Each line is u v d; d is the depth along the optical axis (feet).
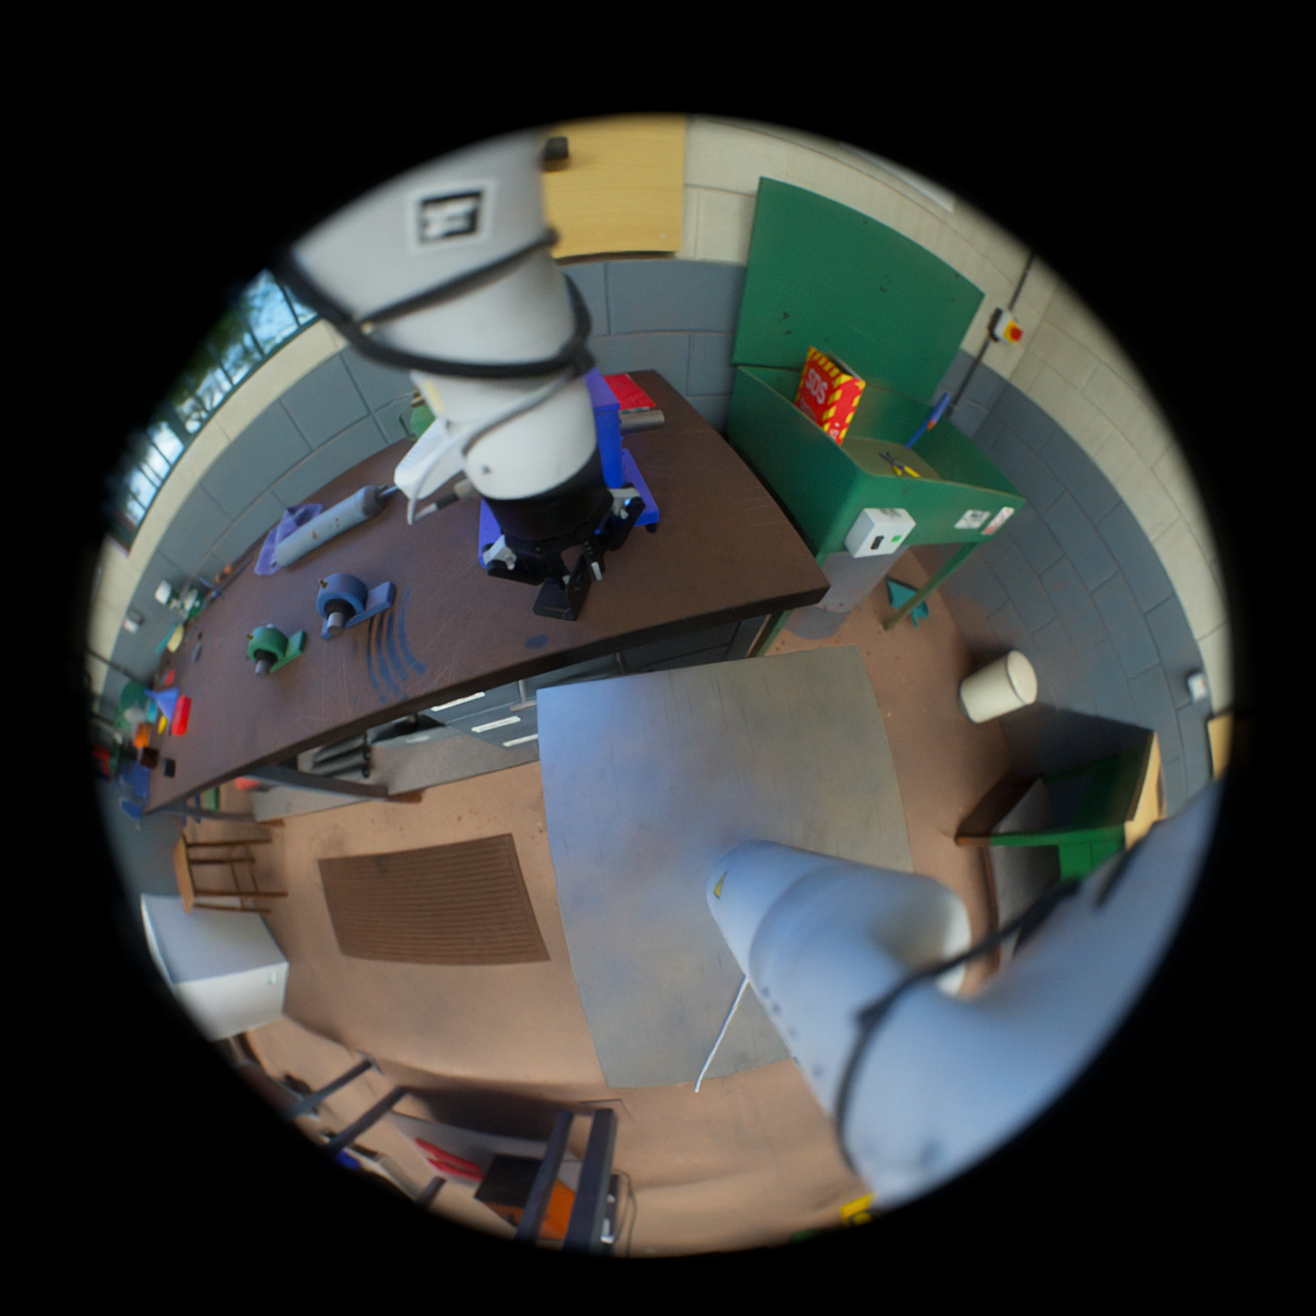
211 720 0.883
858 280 1.003
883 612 4.620
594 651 1.111
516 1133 1.618
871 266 0.832
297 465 1.316
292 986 1.950
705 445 1.464
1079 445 1.130
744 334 1.635
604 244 0.838
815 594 1.177
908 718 4.012
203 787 0.765
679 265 1.104
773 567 1.169
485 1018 2.549
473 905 3.127
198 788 0.737
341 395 1.100
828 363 1.456
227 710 0.917
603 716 1.019
